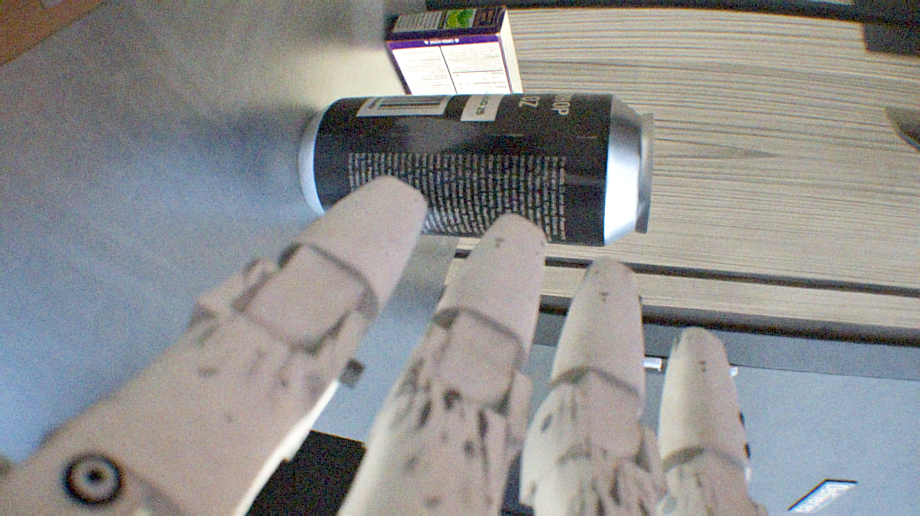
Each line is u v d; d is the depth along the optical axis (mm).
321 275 57
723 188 454
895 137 355
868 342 540
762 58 343
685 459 70
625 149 191
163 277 168
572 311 86
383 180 75
